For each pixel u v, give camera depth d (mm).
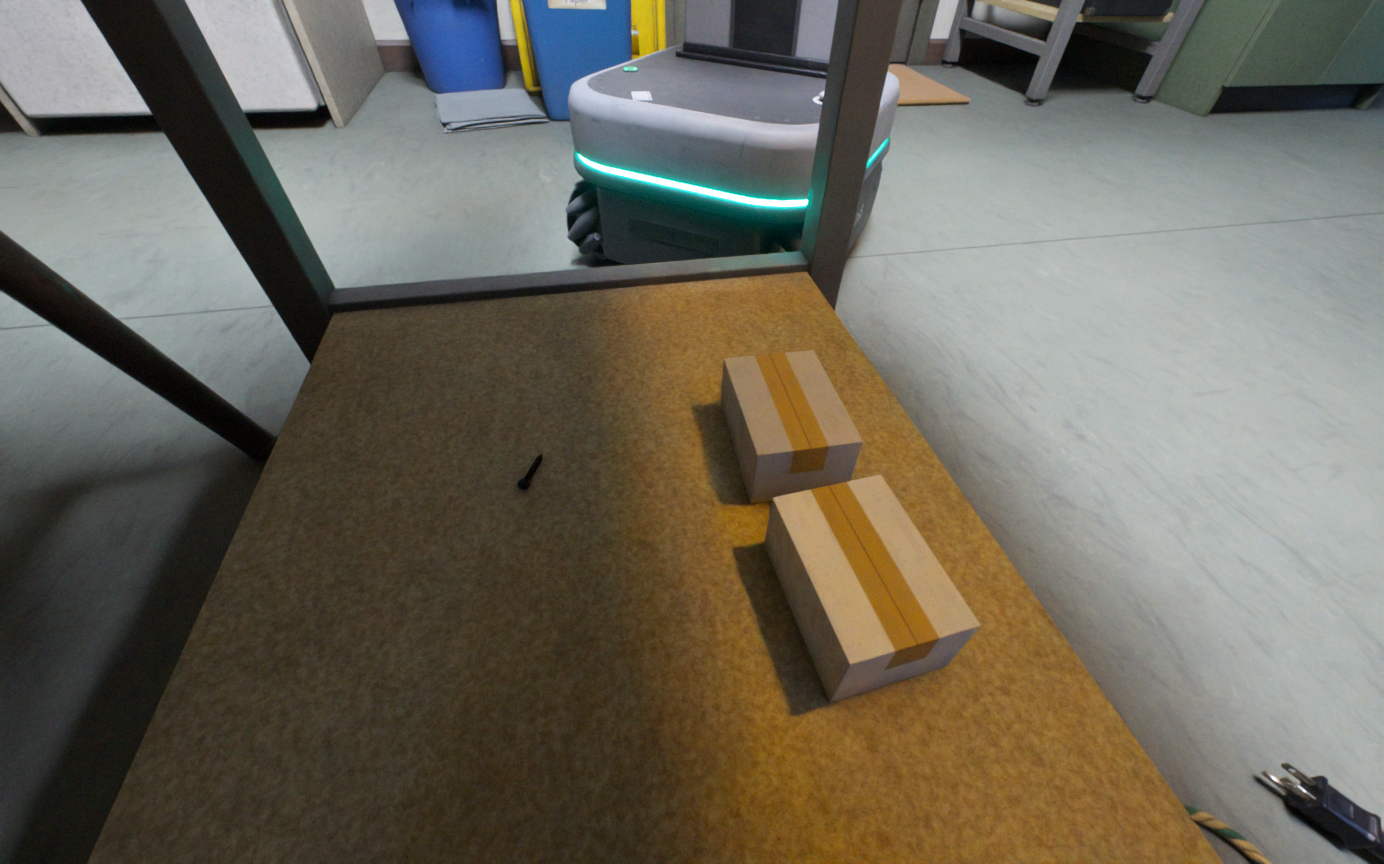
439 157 1180
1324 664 450
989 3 1748
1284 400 693
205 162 405
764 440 344
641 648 298
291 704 271
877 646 252
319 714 269
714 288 567
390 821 239
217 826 236
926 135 1414
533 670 287
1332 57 1581
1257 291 892
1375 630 473
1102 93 1802
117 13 342
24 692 399
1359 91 1754
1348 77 1641
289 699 273
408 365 461
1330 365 751
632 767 257
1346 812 353
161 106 377
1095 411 665
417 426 411
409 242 905
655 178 699
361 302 510
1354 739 409
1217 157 1374
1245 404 685
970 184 1181
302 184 1054
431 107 1429
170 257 842
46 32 1060
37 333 697
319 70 1210
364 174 1099
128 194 994
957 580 334
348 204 998
